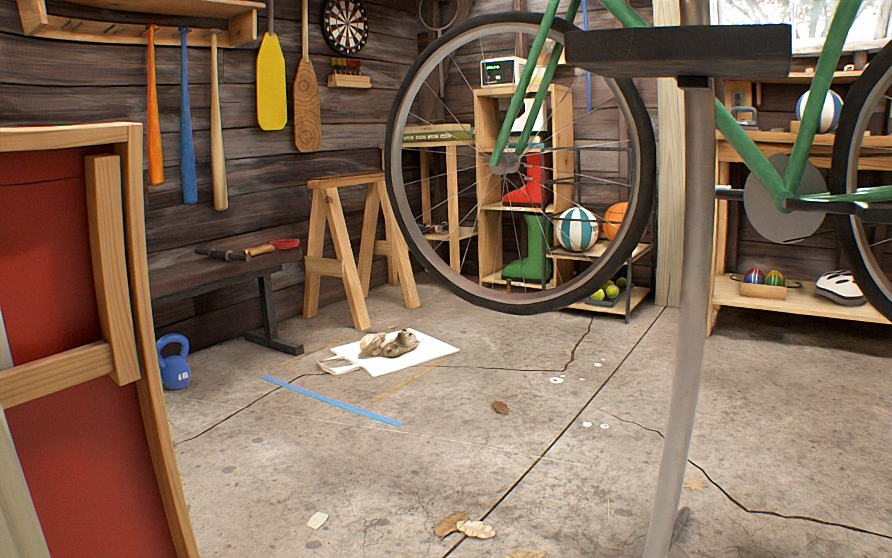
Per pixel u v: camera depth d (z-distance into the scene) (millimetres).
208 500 1267
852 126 790
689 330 699
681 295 706
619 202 2796
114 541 671
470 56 3374
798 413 1532
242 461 1469
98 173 528
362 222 3221
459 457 1500
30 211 504
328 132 2910
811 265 2495
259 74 2392
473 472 1422
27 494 363
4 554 354
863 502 1083
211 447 1536
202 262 2089
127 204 572
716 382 1836
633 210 1068
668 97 2533
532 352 2254
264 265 2179
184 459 1456
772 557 958
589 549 1080
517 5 3016
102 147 561
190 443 1550
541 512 1231
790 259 2557
